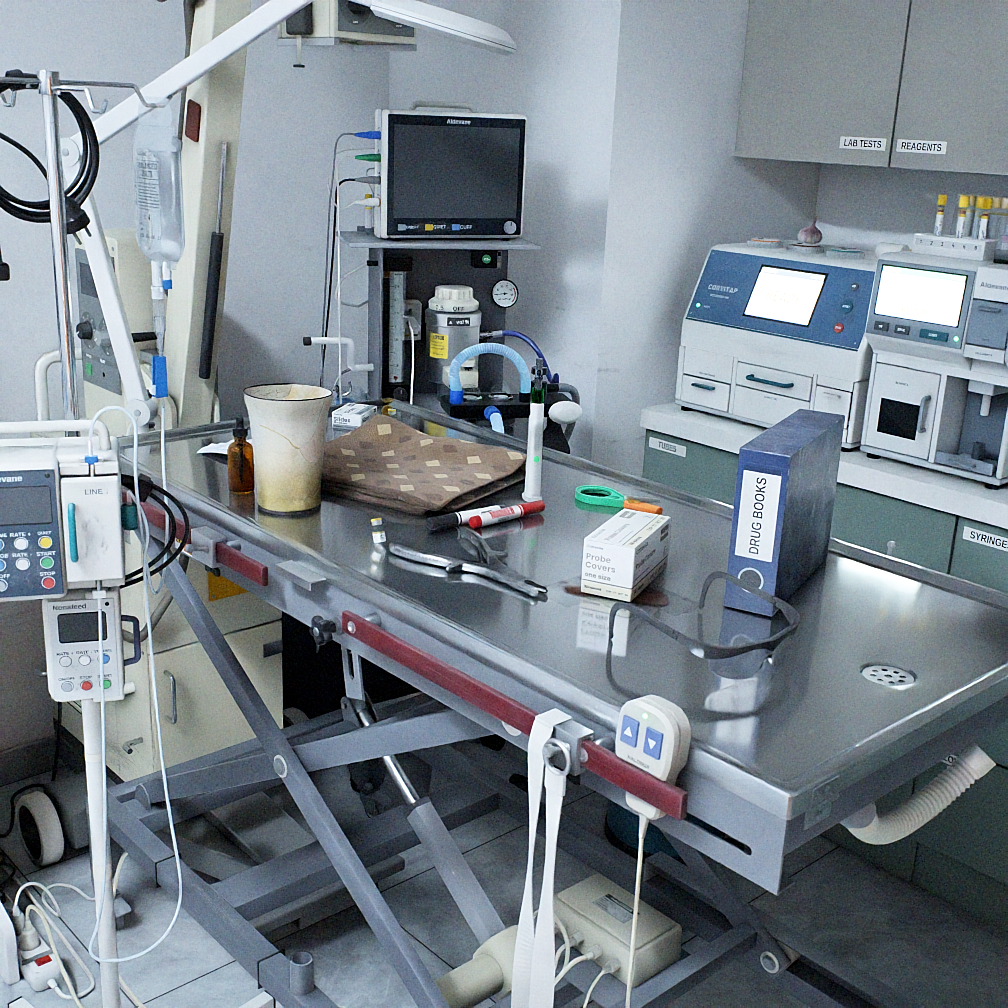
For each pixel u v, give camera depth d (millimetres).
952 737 1271
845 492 2500
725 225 2884
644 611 1474
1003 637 1441
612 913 1977
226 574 1772
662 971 1952
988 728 1328
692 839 1168
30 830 2527
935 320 2288
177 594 1967
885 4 2498
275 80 2862
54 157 1445
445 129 2411
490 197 2493
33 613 2798
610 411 2779
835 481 1637
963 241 2317
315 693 3059
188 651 2432
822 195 3085
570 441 2816
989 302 2208
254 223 2921
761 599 1471
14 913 2283
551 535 1723
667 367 2874
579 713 1256
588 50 2569
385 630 1437
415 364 2673
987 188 2770
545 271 2779
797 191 3036
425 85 2971
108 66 2596
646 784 1146
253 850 2396
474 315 2551
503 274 2658
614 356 2741
